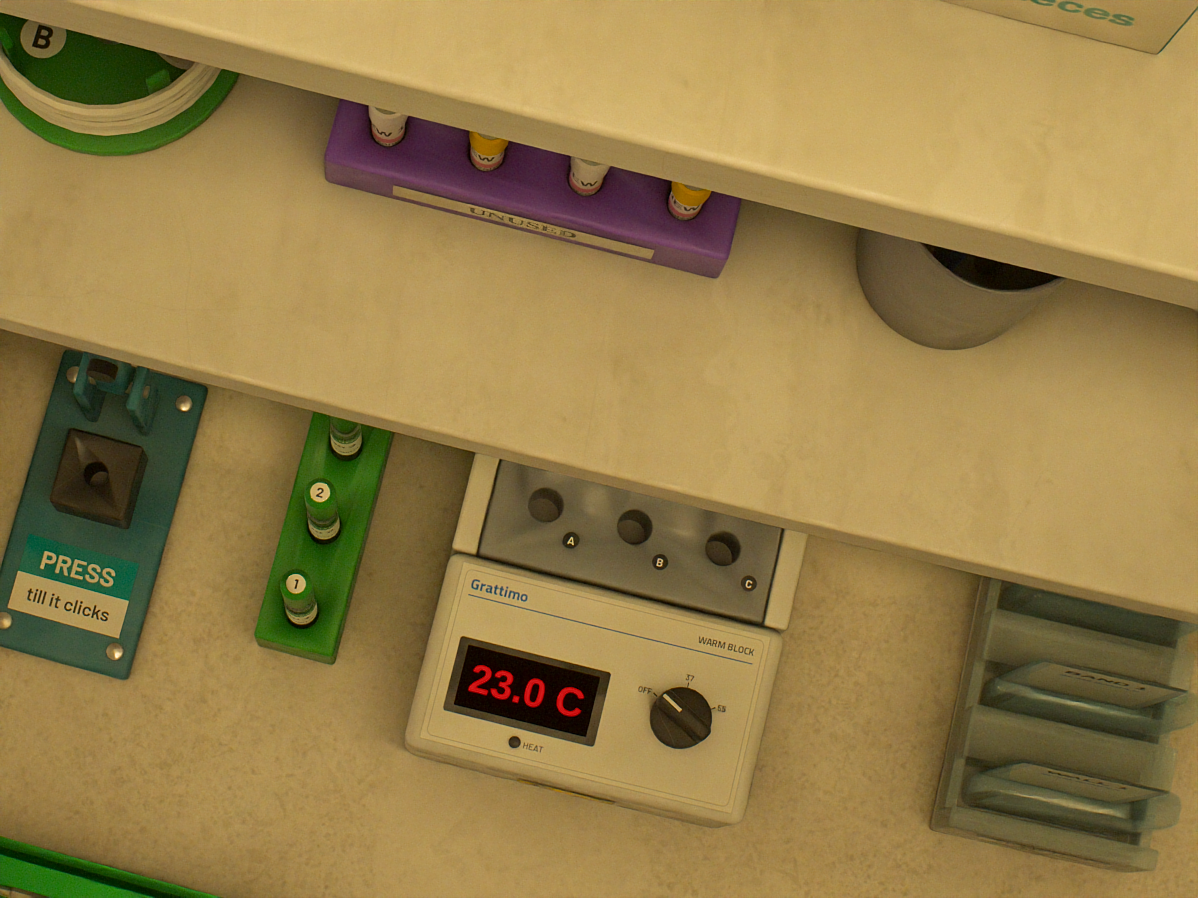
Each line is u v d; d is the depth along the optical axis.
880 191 0.524
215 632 1.327
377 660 1.325
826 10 0.536
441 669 1.245
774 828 1.303
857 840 1.302
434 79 0.528
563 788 1.269
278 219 0.888
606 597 1.260
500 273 0.884
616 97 0.528
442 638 1.250
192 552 1.340
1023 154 0.527
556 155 0.870
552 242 0.889
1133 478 0.868
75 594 1.322
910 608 1.344
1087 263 0.527
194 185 0.890
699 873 1.294
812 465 0.866
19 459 1.353
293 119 0.900
